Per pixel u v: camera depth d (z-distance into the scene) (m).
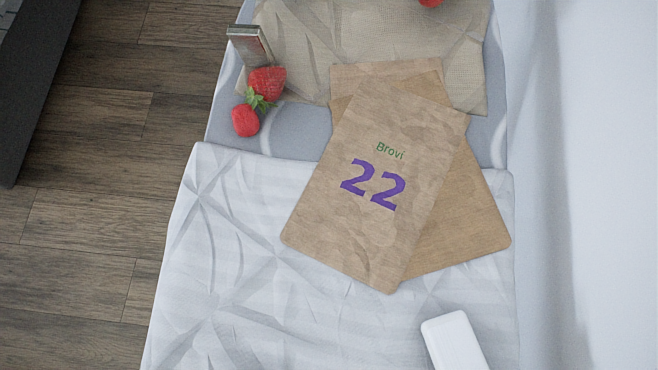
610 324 0.349
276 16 0.530
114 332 1.292
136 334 1.286
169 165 1.456
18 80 1.380
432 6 0.490
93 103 1.549
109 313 1.310
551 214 0.483
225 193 0.459
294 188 0.457
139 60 1.597
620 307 0.338
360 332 0.408
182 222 0.451
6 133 1.354
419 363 0.397
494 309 0.406
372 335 0.407
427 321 0.385
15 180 1.407
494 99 0.479
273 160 0.467
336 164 0.460
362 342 0.405
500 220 0.431
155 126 1.506
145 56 1.602
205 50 1.596
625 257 0.337
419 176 0.450
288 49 0.514
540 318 0.486
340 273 0.427
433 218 0.437
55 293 1.338
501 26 0.773
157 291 0.438
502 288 0.412
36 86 1.454
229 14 1.642
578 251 0.413
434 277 0.420
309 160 0.468
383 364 0.398
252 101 0.477
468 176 0.448
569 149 0.453
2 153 1.346
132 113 1.527
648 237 0.312
